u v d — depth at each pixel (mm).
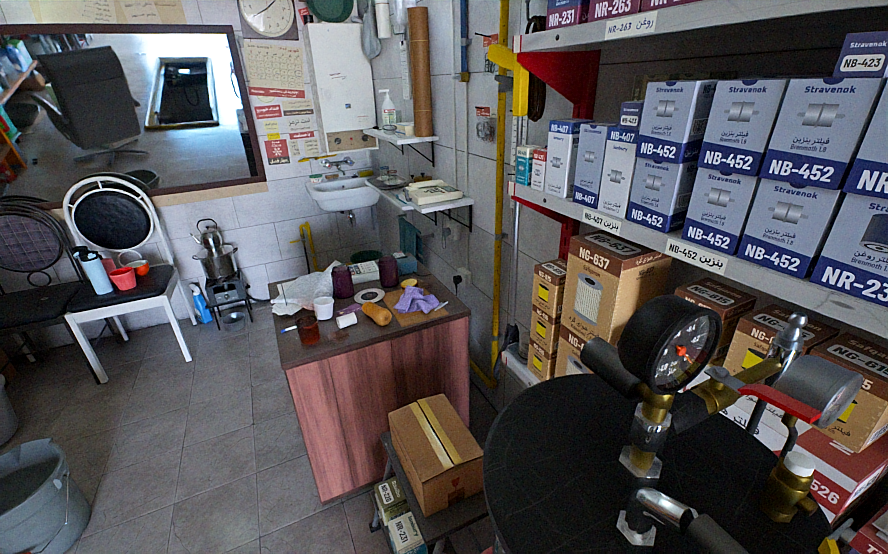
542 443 353
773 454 333
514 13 1146
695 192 559
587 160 729
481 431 1757
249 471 1620
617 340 813
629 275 746
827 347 518
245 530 1403
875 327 414
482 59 1342
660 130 579
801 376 291
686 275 837
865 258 413
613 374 347
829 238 436
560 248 1151
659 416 285
